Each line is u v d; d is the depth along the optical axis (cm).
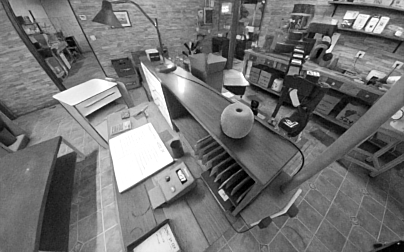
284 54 237.1
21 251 54.3
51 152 107.4
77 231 97.0
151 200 53.3
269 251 91.7
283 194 28.0
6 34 154.3
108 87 115.8
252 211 38.2
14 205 71.7
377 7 125.3
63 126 197.1
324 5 171.7
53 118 213.2
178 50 341.4
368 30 140.6
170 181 56.3
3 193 76.2
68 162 129.9
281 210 26.6
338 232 98.2
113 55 264.7
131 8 236.1
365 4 128.3
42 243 76.9
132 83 293.9
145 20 261.0
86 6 197.9
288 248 92.6
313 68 174.2
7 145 144.9
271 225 104.7
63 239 80.9
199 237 45.9
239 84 167.4
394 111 10.5
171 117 79.1
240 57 539.6
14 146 146.8
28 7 356.2
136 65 303.3
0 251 49.8
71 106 99.1
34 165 96.4
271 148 28.3
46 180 87.6
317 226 102.7
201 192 58.5
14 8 278.2
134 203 54.2
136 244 43.4
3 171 89.3
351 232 97.3
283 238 97.6
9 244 54.8
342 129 198.5
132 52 282.6
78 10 194.9
